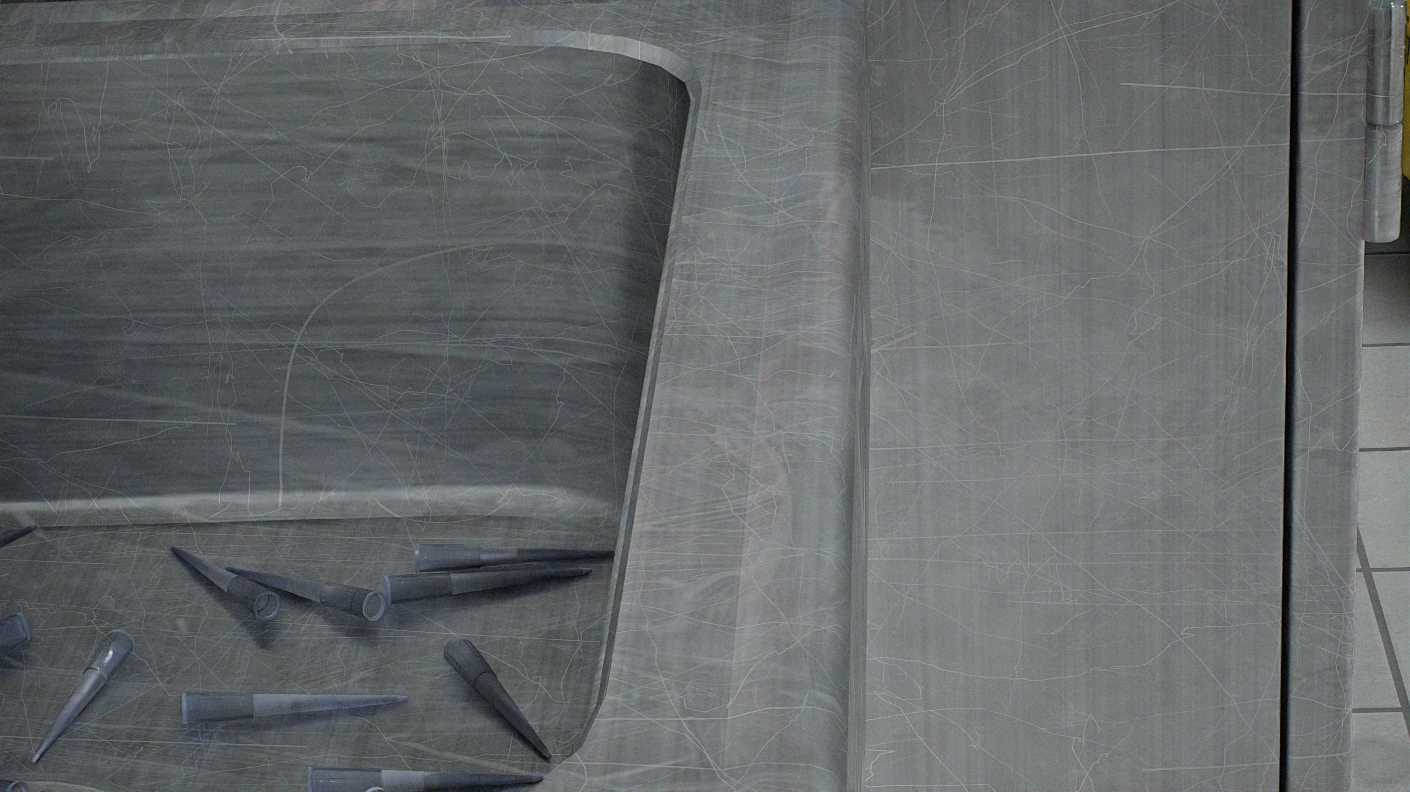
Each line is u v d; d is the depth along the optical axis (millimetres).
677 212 703
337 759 740
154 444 856
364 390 848
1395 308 2792
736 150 729
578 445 844
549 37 816
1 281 844
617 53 808
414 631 794
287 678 776
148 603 815
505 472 853
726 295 653
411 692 766
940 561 992
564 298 835
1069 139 936
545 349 840
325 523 851
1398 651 2254
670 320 643
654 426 599
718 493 571
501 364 844
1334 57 924
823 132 732
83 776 737
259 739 750
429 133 826
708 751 491
